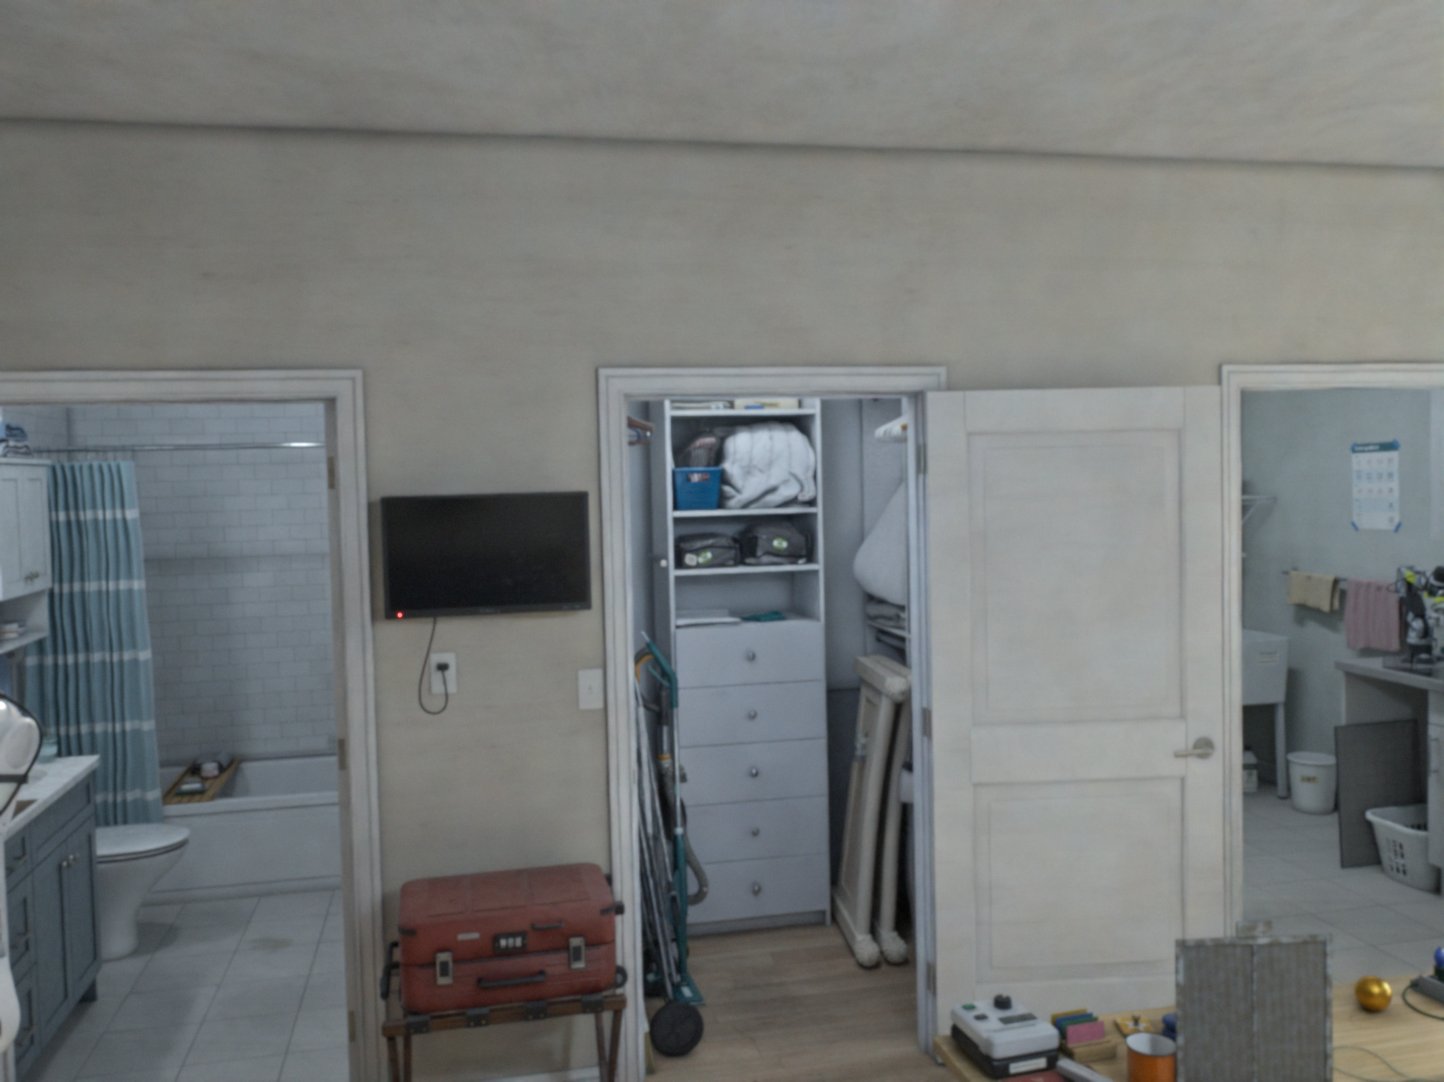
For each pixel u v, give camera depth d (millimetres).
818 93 2978
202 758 5742
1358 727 5295
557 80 2833
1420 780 5355
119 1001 4208
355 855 3268
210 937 4782
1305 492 6334
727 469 4607
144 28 2448
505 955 3134
